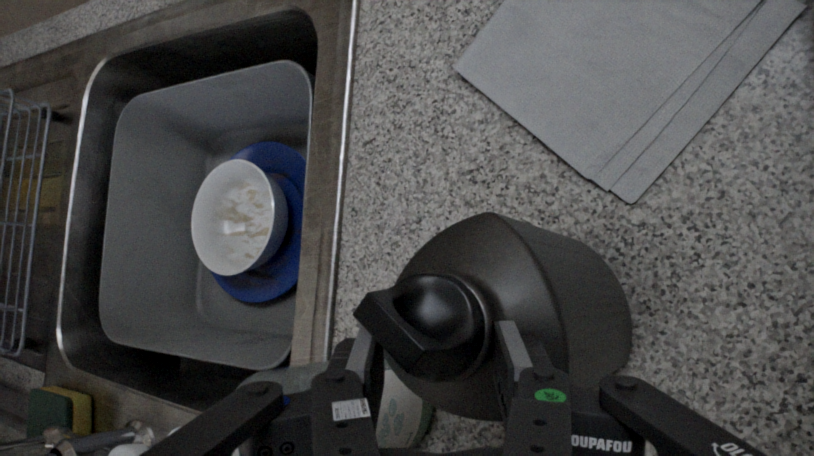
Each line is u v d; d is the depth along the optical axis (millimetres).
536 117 340
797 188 267
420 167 385
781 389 261
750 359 270
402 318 158
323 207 423
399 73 404
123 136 653
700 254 288
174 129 697
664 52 305
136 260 663
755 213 276
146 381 557
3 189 744
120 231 648
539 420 107
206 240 663
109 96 658
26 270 679
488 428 338
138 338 617
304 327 419
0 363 686
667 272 296
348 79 424
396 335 153
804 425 255
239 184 674
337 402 117
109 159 662
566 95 332
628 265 307
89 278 642
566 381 132
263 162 678
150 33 576
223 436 114
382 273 391
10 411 653
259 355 532
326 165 426
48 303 639
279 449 130
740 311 275
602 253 315
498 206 351
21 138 731
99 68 630
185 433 115
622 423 124
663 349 292
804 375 257
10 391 658
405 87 399
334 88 430
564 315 187
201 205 665
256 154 681
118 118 670
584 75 327
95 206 648
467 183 365
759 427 264
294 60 581
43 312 644
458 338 163
